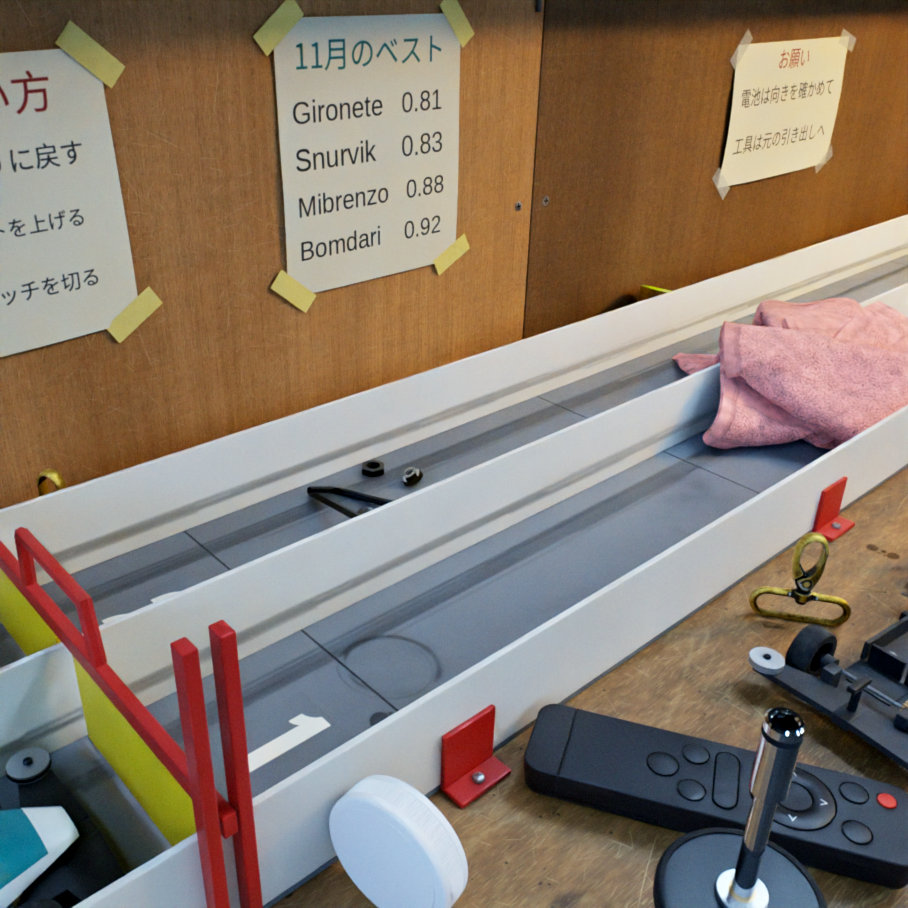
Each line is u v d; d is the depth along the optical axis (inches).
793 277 37.18
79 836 13.46
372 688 17.01
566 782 14.60
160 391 23.04
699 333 33.84
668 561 17.72
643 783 14.49
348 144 24.09
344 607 19.07
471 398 26.63
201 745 10.72
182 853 11.58
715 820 13.99
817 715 16.86
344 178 24.36
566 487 23.01
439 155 26.24
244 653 17.63
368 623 18.67
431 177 26.32
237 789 11.41
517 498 21.78
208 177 21.88
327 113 23.35
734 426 25.08
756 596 19.21
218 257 22.80
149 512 20.67
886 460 24.05
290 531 21.58
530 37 27.09
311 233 24.26
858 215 45.58
